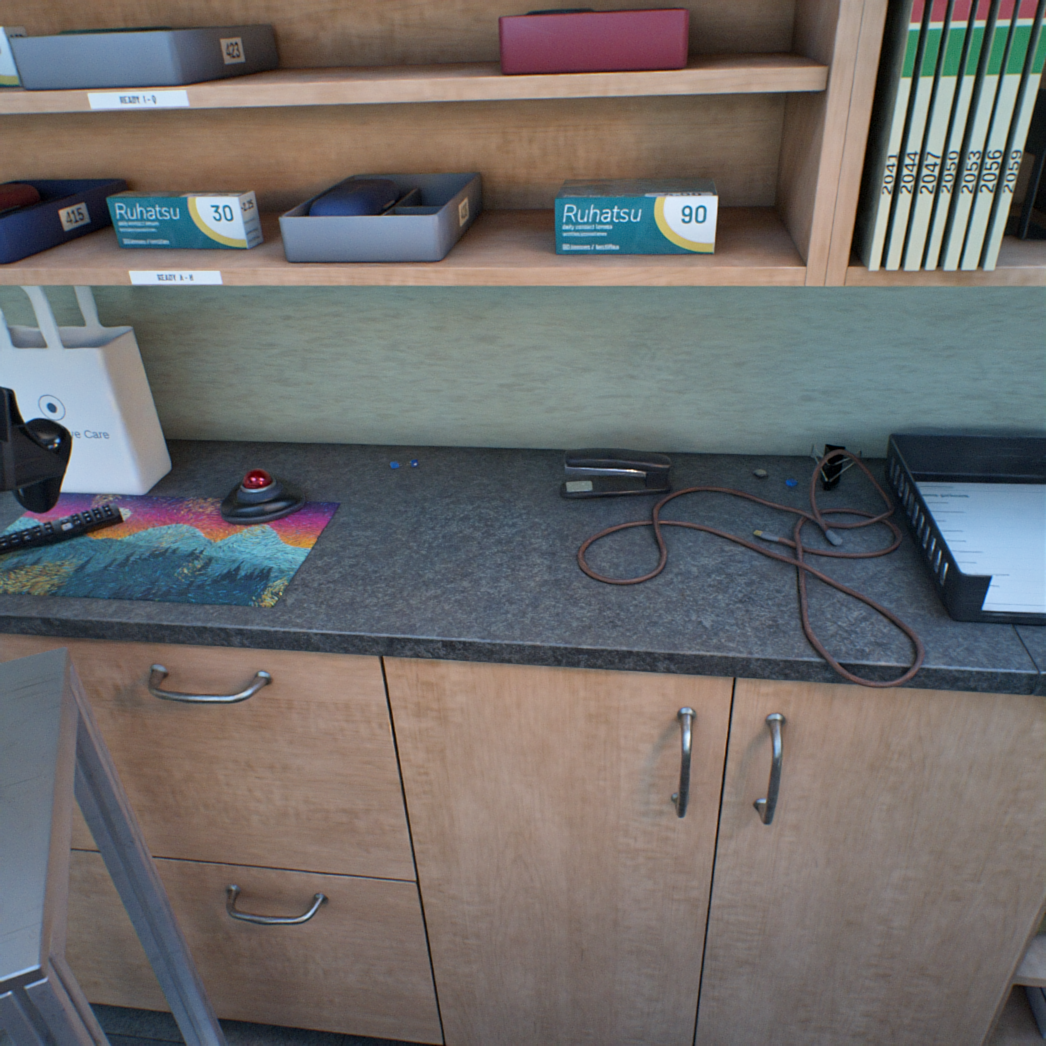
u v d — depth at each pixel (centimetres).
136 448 115.3
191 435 133.2
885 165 72.9
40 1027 63.7
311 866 114.2
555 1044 128.9
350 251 85.8
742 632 87.7
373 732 99.4
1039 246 82.5
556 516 109.0
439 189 105.4
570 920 112.7
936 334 110.2
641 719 92.8
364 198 90.7
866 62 70.2
